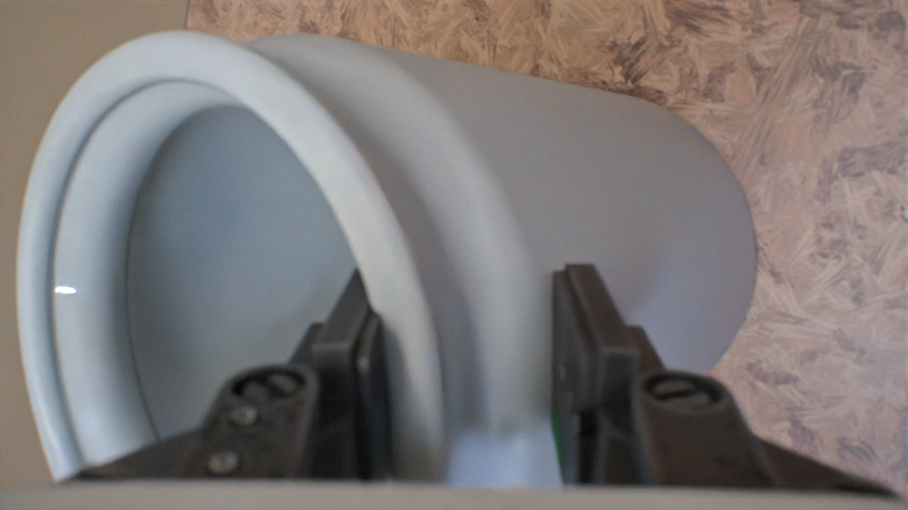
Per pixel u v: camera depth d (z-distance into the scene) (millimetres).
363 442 96
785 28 262
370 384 95
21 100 403
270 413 79
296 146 111
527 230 127
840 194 258
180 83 138
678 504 52
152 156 169
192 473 68
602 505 52
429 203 124
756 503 52
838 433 267
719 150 280
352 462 92
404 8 361
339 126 109
